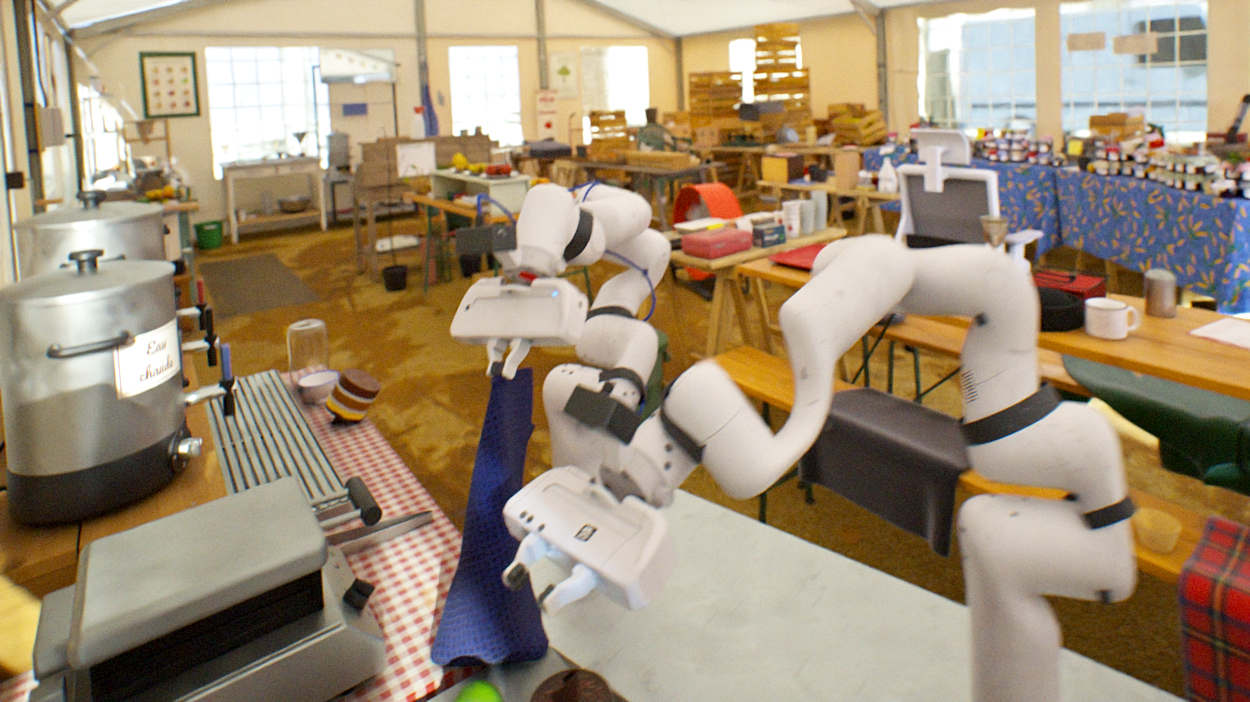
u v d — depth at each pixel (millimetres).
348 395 1428
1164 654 1699
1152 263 3909
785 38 8940
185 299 4510
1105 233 4296
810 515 2309
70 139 6731
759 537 1249
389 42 8990
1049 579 753
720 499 2426
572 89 10619
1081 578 745
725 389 735
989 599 778
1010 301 803
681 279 5092
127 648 665
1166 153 3843
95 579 721
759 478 706
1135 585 1926
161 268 1012
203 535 785
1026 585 762
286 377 1719
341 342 4203
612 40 11067
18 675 839
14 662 837
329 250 6889
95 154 7190
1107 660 1687
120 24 7223
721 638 1021
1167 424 1919
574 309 884
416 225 8084
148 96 7437
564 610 1092
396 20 9041
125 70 7333
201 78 7746
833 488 1954
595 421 691
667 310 4569
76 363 901
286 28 8255
